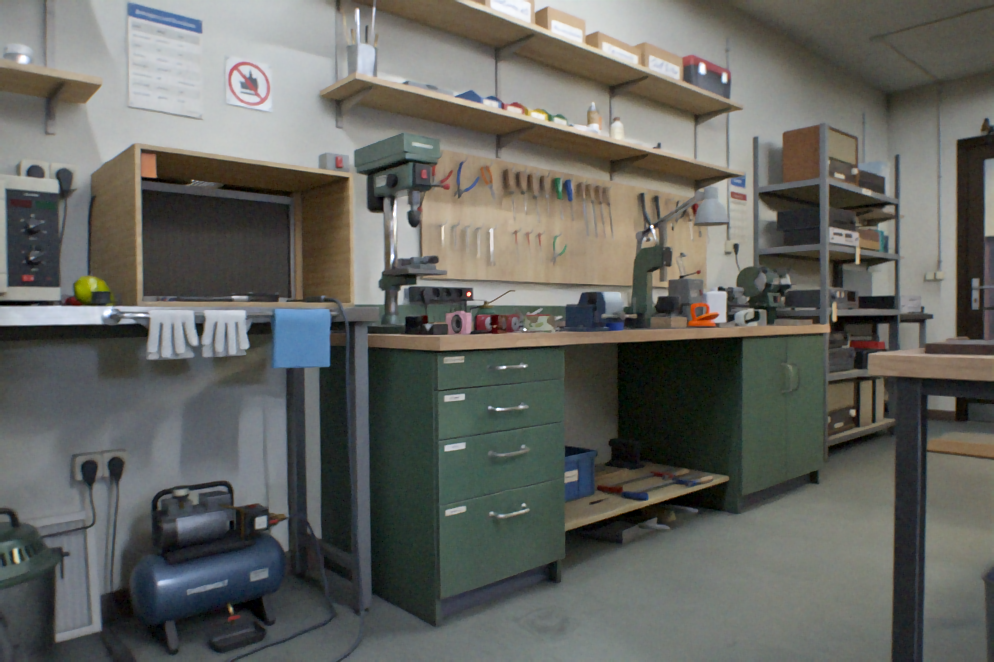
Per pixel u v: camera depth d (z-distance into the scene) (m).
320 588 2.203
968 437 4.753
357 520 1.982
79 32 1.892
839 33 4.561
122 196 1.650
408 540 2.006
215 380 2.156
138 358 2.008
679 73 3.385
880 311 4.571
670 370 3.217
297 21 2.317
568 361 3.222
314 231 2.086
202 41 2.108
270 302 1.926
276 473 2.292
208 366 2.141
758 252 4.308
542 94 3.087
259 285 2.088
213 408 2.153
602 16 3.352
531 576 2.214
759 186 4.377
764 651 1.756
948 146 5.486
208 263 1.978
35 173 1.774
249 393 2.228
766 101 4.427
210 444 2.148
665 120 3.702
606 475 3.001
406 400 1.996
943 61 5.056
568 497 2.618
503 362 2.042
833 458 4.122
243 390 2.215
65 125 1.875
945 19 4.301
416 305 2.633
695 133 3.880
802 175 4.150
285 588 2.203
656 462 3.286
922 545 1.195
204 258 1.982
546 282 3.088
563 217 3.155
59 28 1.860
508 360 2.055
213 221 1.990
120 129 1.966
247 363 2.223
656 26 3.641
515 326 2.238
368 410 2.150
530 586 2.209
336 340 2.272
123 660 1.659
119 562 1.979
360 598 1.879
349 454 1.882
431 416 1.908
